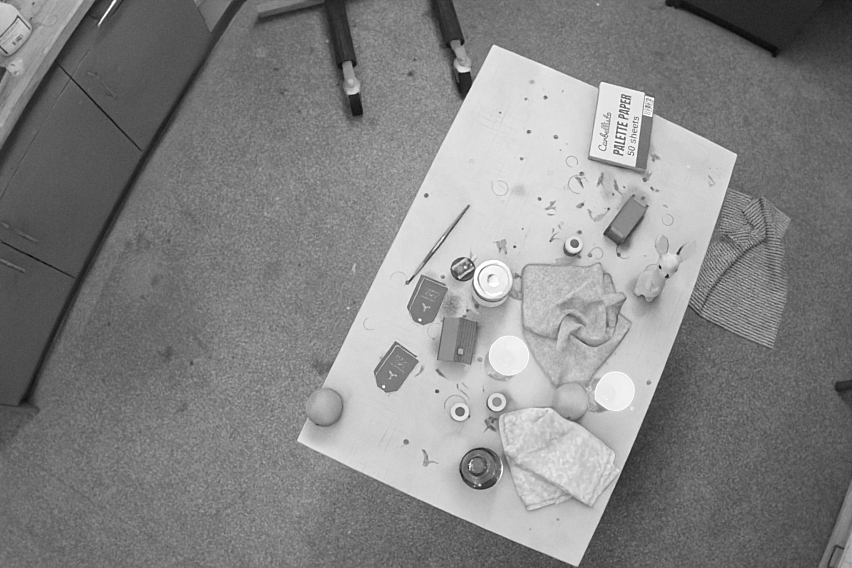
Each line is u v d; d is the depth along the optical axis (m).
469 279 1.368
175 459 2.184
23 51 1.494
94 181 2.020
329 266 2.303
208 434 2.200
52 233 1.914
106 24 1.712
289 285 2.292
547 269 1.368
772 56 2.454
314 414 1.259
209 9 2.322
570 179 1.406
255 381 2.232
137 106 2.064
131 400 2.222
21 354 1.987
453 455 1.304
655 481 2.157
